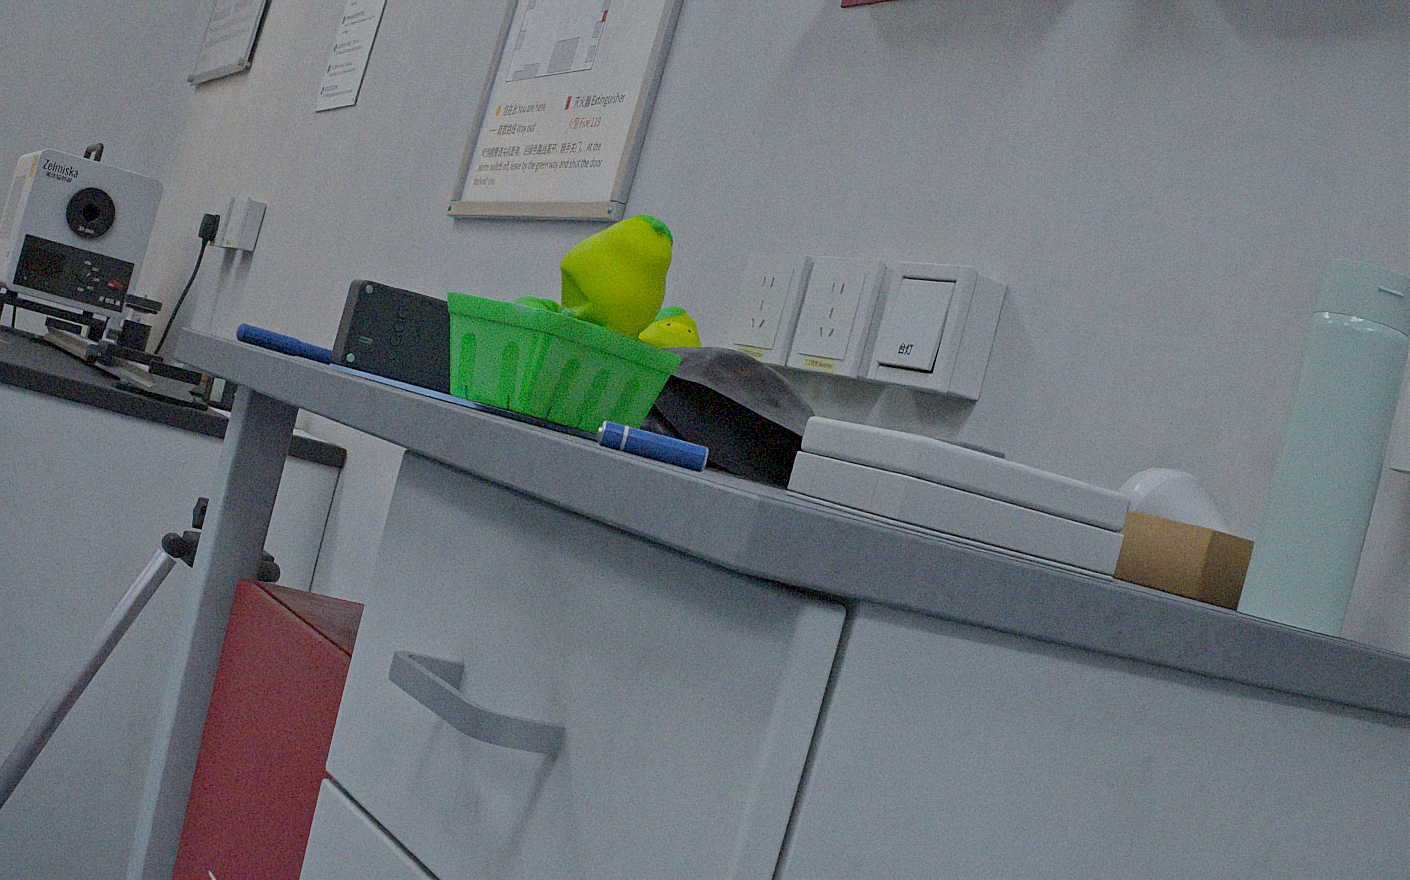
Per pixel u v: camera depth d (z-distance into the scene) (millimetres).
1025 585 629
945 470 676
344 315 1037
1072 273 1177
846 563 593
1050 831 663
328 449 2279
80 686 1733
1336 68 1006
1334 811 742
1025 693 648
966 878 646
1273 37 1057
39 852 2154
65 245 3060
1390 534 901
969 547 618
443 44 2367
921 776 630
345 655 1069
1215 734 699
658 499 627
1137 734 678
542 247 1917
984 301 1224
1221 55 1095
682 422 1051
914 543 605
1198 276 1073
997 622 625
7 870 2135
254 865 1115
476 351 907
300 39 3044
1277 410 993
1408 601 880
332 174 2656
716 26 1697
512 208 1983
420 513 905
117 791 2198
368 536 2160
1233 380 1029
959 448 678
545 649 753
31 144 3816
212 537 1283
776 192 1528
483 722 710
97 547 2158
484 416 776
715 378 1069
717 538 588
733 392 1061
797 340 1378
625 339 921
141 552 2186
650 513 630
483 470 760
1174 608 665
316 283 2588
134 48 3902
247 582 1261
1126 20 1184
